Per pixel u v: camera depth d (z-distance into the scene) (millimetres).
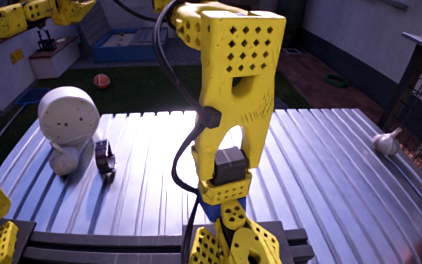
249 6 4051
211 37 122
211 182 207
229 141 491
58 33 3264
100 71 2888
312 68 3361
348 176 419
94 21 3311
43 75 2710
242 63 135
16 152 429
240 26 120
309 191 387
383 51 2400
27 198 343
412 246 296
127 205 350
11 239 230
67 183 383
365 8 2584
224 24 117
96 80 2405
